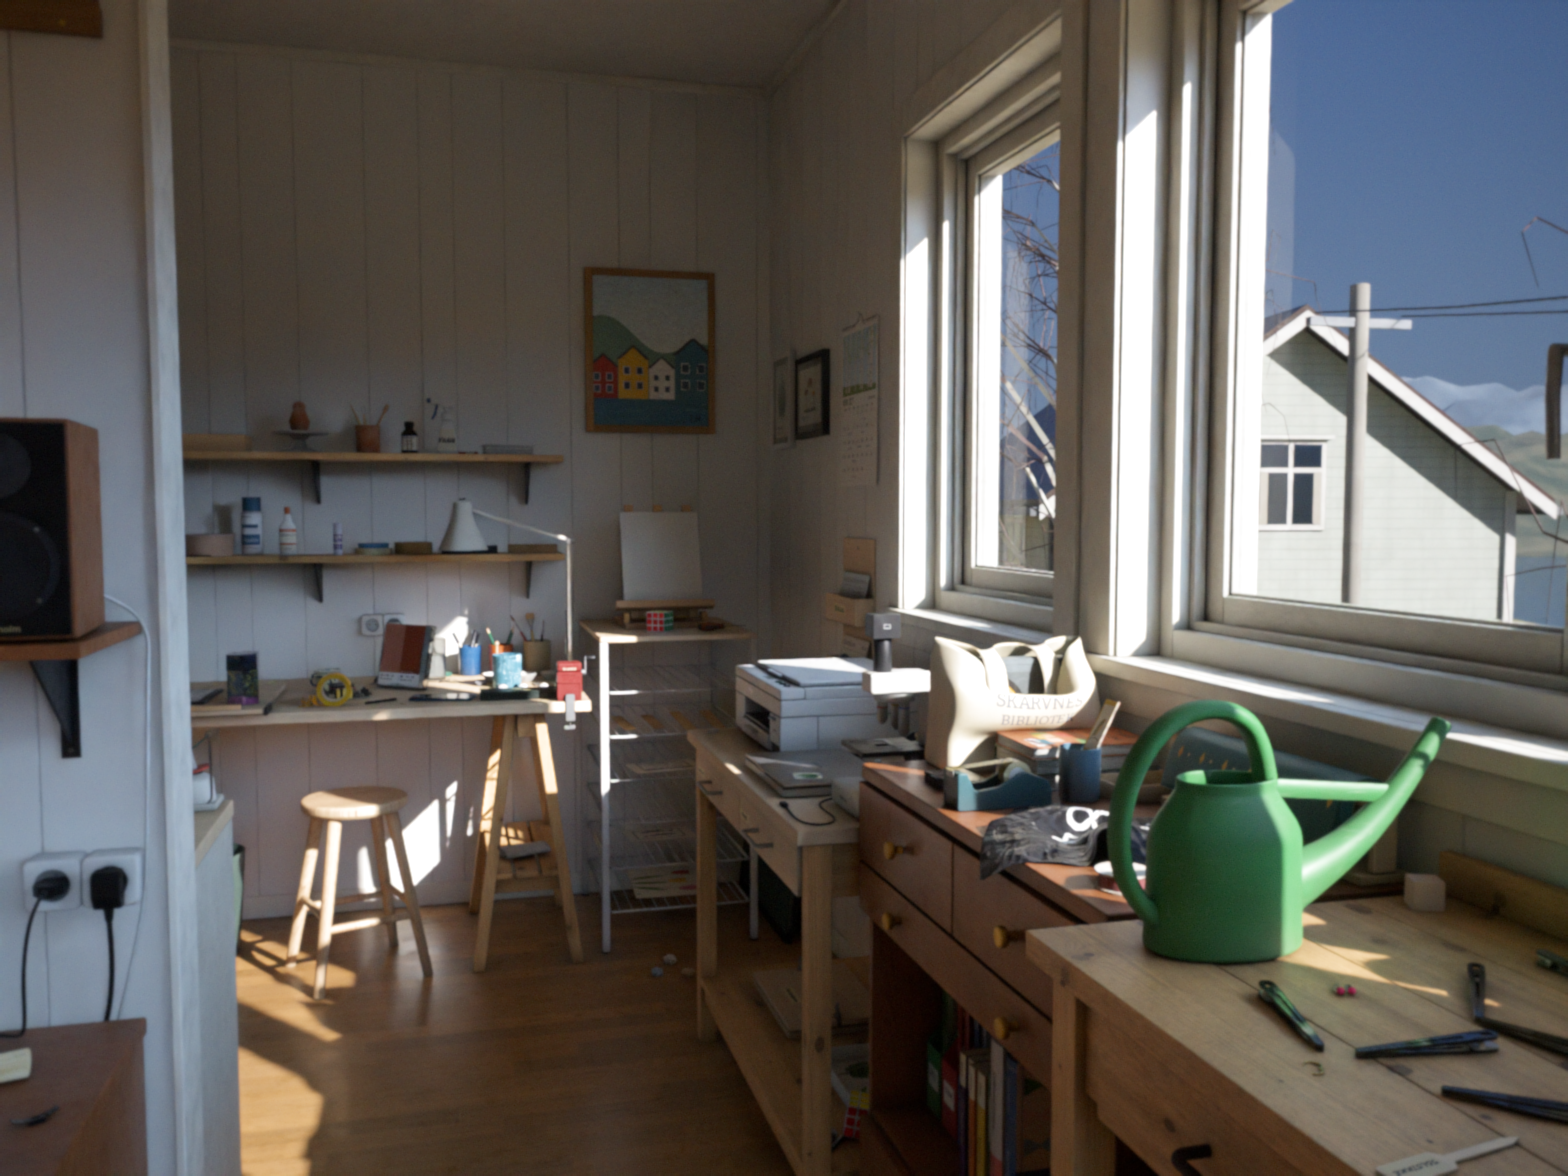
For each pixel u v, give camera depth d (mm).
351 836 4004
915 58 2913
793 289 3956
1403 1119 867
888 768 2026
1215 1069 945
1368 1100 894
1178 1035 1004
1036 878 1456
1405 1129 853
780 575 4172
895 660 3114
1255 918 1156
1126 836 1161
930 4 2819
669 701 4240
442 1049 2990
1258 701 1673
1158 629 2095
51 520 1339
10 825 1591
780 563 4169
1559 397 1350
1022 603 2627
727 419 4229
